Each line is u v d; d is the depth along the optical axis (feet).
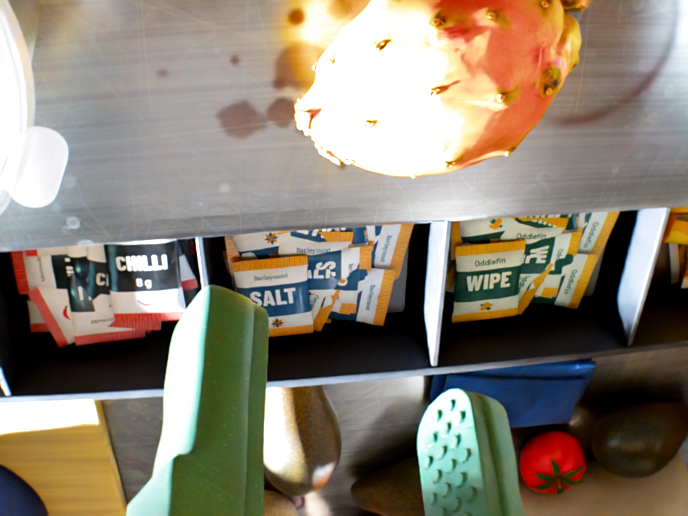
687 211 1.659
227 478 0.339
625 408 2.051
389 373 1.622
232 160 0.982
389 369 1.628
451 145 0.788
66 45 0.861
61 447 1.867
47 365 1.613
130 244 1.455
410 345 1.688
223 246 1.630
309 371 1.620
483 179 1.050
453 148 0.790
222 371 0.383
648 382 2.115
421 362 1.646
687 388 2.160
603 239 1.658
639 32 0.946
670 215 1.701
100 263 1.497
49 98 0.896
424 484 0.491
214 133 0.956
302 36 0.898
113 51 0.875
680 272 1.796
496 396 1.934
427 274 1.616
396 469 2.073
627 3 0.920
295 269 1.557
